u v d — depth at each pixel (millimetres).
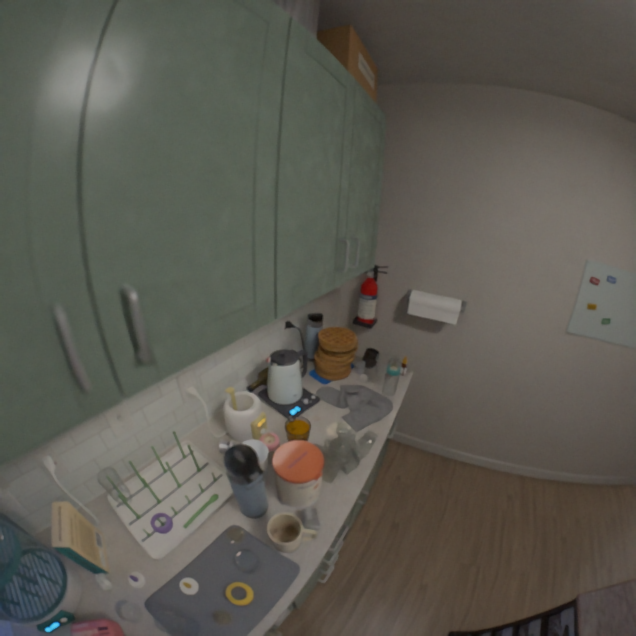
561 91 715
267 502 534
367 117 795
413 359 1564
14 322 142
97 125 181
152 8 156
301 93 472
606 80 435
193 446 688
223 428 801
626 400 861
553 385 1141
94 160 194
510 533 911
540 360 1164
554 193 948
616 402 907
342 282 875
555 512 925
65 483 335
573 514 840
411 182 1304
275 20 334
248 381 1013
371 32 728
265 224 481
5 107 73
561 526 801
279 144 460
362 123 770
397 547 982
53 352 187
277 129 441
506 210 1100
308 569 388
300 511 545
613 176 736
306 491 527
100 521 348
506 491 1221
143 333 270
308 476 517
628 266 793
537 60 588
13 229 130
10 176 111
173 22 195
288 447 597
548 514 935
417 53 832
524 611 364
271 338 1108
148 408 603
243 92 347
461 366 1417
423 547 962
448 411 1524
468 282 1291
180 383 704
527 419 1256
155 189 276
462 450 1532
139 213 265
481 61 760
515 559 726
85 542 226
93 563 197
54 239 176
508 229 1119
